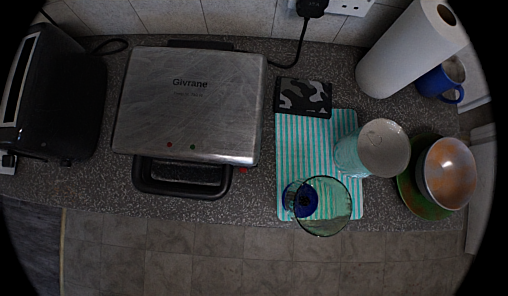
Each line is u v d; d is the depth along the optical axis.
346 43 0.503
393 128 0.369
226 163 0.375
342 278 1.287
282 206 0.454
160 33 0.510
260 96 0.382
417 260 1.298
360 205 0.455
